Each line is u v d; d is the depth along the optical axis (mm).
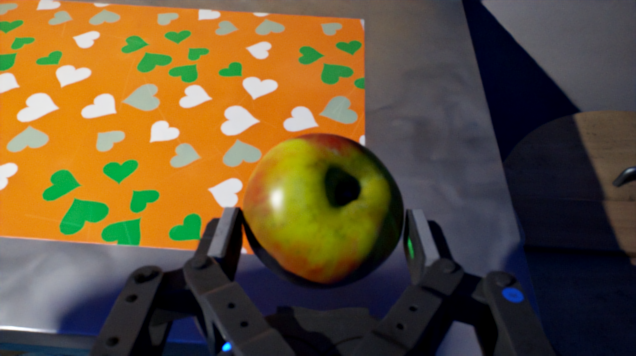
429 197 447
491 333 161
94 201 433
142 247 404
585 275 649
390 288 386
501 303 148
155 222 420
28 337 368
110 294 376
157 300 154
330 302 377
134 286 154
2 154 466
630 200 734
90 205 430
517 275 397
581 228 675
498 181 462
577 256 668
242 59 572
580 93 904
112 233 411
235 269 191
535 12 770
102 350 131
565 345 586
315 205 179
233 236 185
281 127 500
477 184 459
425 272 161
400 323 134
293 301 377
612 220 685
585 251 658
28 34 593
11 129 487
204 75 551
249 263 397
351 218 181
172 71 554
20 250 399
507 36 811
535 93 911
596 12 763
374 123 509
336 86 545
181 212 427
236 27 615
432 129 506
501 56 846
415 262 182
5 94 521
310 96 533
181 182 449
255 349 122
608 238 665
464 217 433
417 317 136
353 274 188
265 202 183
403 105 529
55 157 465
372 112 520
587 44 813
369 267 190
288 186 180
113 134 487
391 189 198
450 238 419
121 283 383
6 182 444
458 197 448
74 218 420
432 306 140
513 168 770
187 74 551
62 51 573
